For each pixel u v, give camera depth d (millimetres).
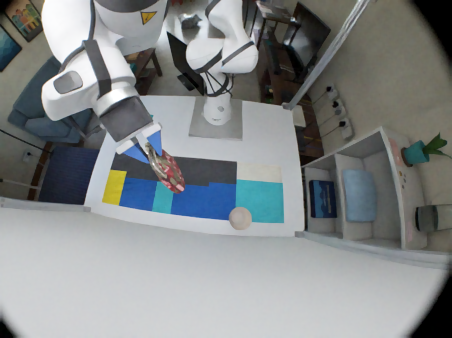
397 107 450
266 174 626
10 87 737
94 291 107
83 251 189
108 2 72
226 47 338
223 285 174
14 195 969
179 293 145
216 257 288
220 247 366
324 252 307
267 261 273
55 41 84
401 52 332
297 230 545
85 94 122
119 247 256
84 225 338
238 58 355
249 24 2658
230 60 362
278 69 1252
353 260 221
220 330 90
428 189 286
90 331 57
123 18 99
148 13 104
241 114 714
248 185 609
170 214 565
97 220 441
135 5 84
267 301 135
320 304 112
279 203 583
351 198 583
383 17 341
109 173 618
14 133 931
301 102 1178
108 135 689
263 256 305
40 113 1119
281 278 193
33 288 64
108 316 80
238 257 296
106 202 572
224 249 351
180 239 407
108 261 185
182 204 579
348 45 719
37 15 636
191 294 146
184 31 2449
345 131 853
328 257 266
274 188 605
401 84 396
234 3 260
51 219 285
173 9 3107
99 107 139
